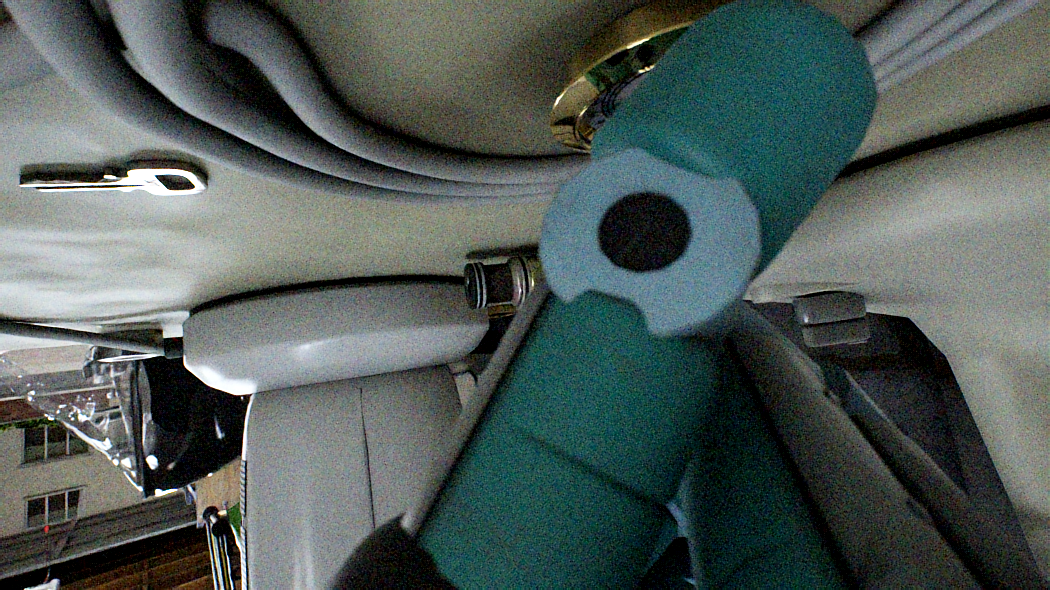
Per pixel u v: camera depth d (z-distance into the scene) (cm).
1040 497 21.9
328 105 8.0
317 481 23.4
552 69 8.7
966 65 11.0
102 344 26.6
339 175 10.1
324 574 22.6
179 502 591.3
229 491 356.6
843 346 67.4
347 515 23.3
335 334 23.2
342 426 24.3
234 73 7.5
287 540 22.9
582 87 7.7
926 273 18.4
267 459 24.0
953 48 8.8
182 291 21.8
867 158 17.1
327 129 8.4
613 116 5.2
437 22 7.1
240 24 5.8
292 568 22.6
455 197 13.1
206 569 426.4
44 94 7.4
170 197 11.7
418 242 19.4
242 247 16.6
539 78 8.9
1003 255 16.6
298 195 12.8
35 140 8.5
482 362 91.2
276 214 13.9
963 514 5.3
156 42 5.0
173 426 79.8
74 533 500.7
